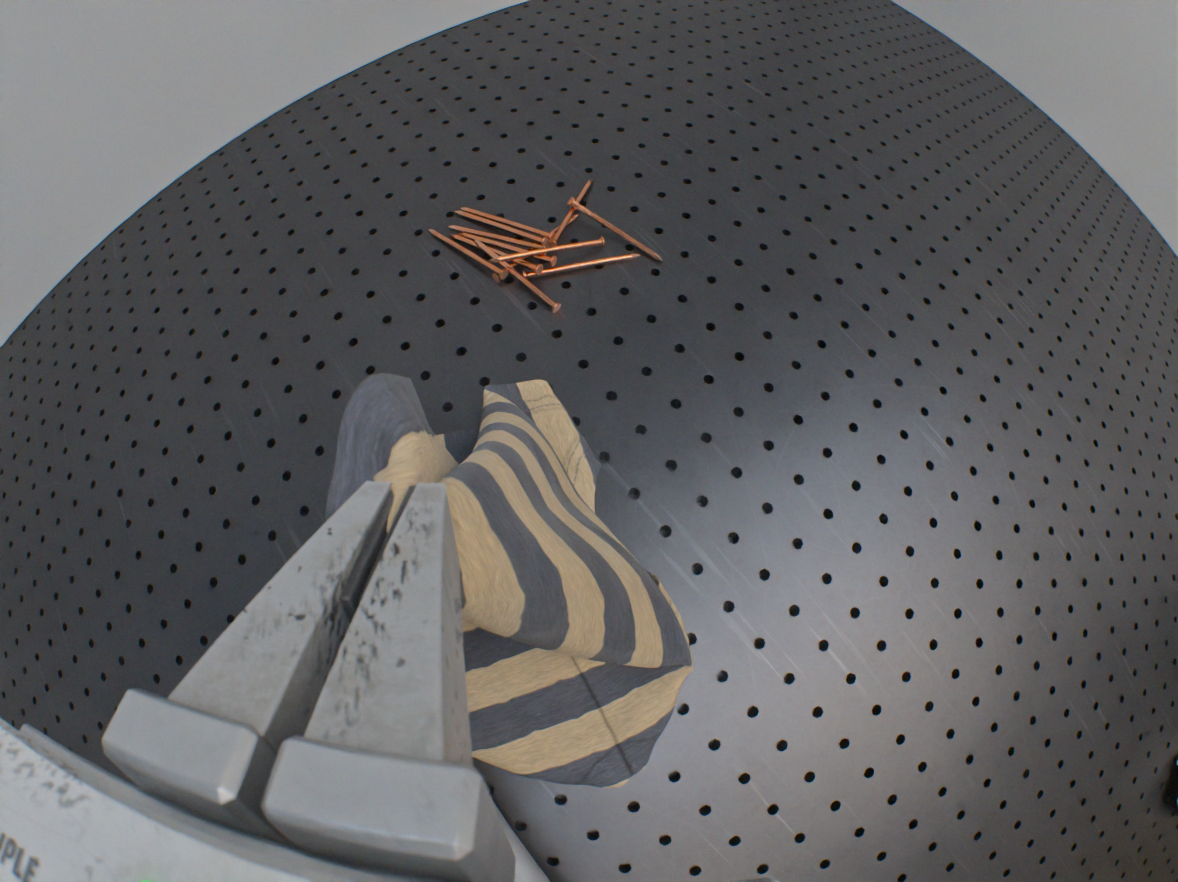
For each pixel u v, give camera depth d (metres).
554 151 0.386
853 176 0.391
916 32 0.528
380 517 0.099
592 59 0.439
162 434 0.296
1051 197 0.415
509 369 0.317
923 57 0.498
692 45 0.457
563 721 0.243
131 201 0.364
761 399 0.314
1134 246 0.407
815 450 0.303
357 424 0.119
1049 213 0.404
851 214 0.374
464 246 0.350
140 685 0.235
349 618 0.083
